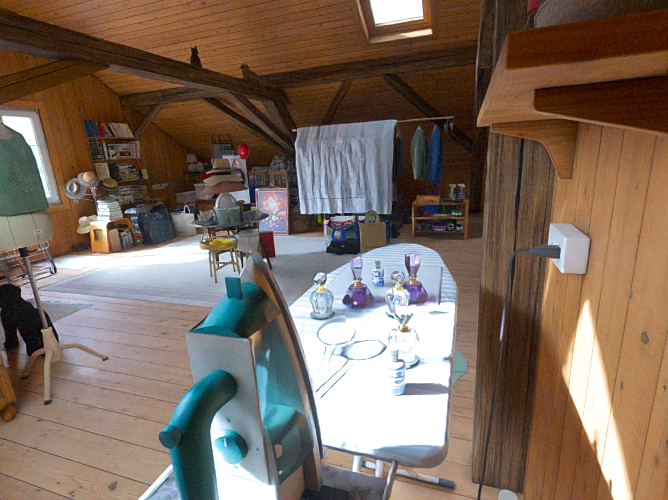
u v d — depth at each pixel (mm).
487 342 1215
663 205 455
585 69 240
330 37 4492
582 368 733
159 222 5820
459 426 1659
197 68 3795
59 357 2176
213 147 6075
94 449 1653
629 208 549
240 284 337
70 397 2037
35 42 2377
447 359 618
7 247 1860
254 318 330
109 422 1820
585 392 710
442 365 602
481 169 5740
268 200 5844
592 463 660
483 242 1193
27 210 1915
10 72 4716
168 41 4889
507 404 1249
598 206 678
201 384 302
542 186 1040
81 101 5591
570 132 831
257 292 350
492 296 1170
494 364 1229
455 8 3923
